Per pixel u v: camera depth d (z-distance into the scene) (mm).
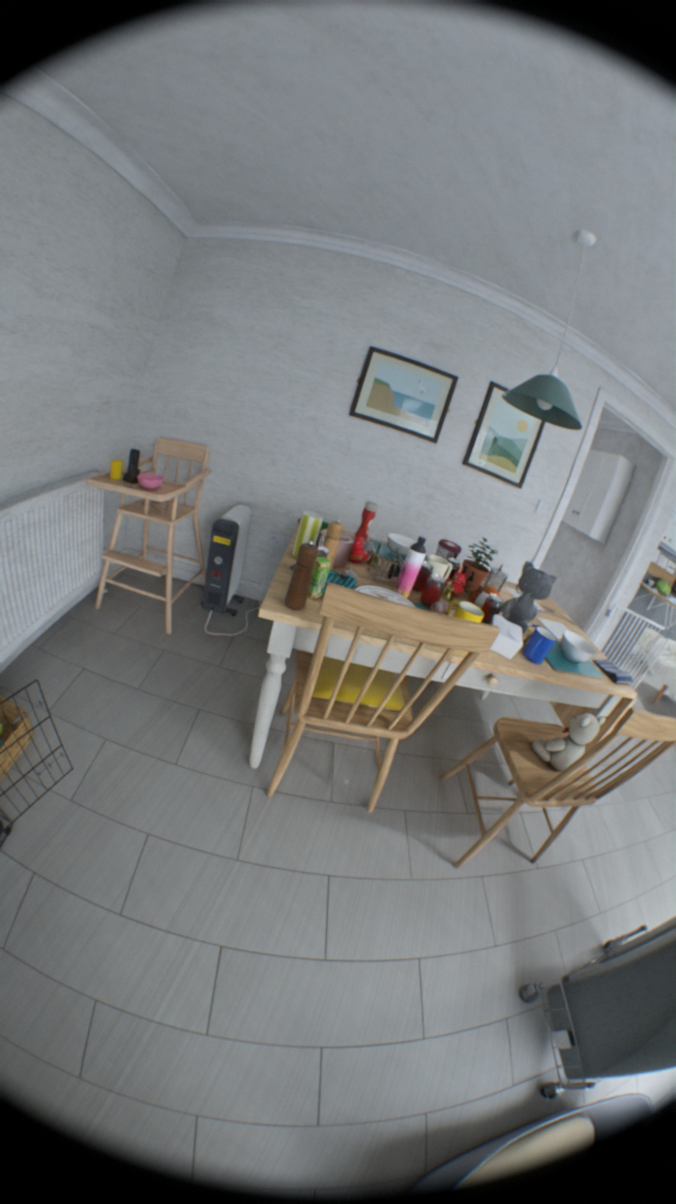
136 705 1269
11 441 874
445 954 673
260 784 1155
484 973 597
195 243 1246
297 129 428
